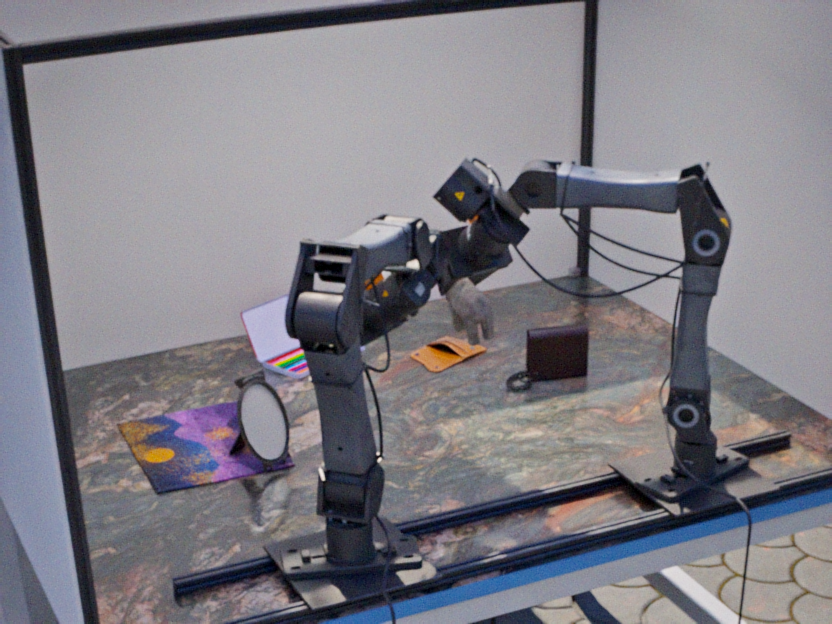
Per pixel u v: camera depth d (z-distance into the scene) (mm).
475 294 2242
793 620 3263
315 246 1836
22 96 1483
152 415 2538
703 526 2186
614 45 2795
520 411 2522
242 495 2279
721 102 2537
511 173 2928
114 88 2512
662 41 2650
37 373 1654
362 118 2738
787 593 3358
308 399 2580
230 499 2268
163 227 2672
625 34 2752
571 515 2206
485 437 2438
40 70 2443
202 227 2705
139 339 2755
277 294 2835
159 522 2210
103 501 2271
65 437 1688
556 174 2039
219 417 2517
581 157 2971
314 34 2620
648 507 2223
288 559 2037
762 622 3257
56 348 1629
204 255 2732
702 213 2006
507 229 2103
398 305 2054
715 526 2196
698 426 2169
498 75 2814
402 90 2745
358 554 2014
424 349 2755
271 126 2669
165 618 1981
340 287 2886
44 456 1750
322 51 2642
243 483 2313
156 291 2725
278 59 2614
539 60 2835
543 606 3331
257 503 2256
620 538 2143
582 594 3371
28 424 1815
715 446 2209
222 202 2698
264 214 2745
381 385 2626
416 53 2721
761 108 2441
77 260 2631
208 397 2597
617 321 2872
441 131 2819
